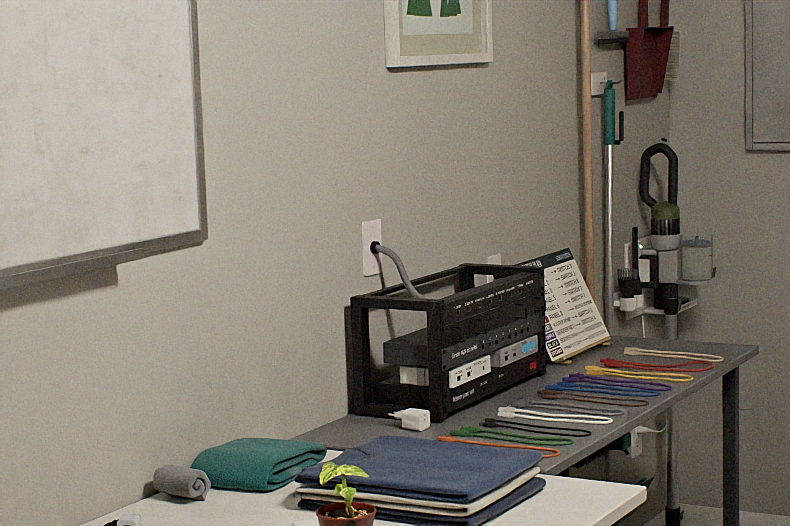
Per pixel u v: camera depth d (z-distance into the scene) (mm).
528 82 4068
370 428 3247
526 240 4096
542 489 2777
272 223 3118
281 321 3159
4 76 2463
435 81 3653
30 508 2568
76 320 2644
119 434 2750
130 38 2714
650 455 4910
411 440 2888
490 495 2607
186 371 2904
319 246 3266
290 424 3202
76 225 2618
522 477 2711
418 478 2653
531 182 4108
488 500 2593
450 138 3725
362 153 3394
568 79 4277
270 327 3127
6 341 2506
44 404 2586
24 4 2493
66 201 2595
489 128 3893
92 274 2673
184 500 2783
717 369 3692
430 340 3246
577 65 4323
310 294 3244
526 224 4093
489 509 2604
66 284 2620
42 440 2586
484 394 3422
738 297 4897
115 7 2678
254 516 2677
